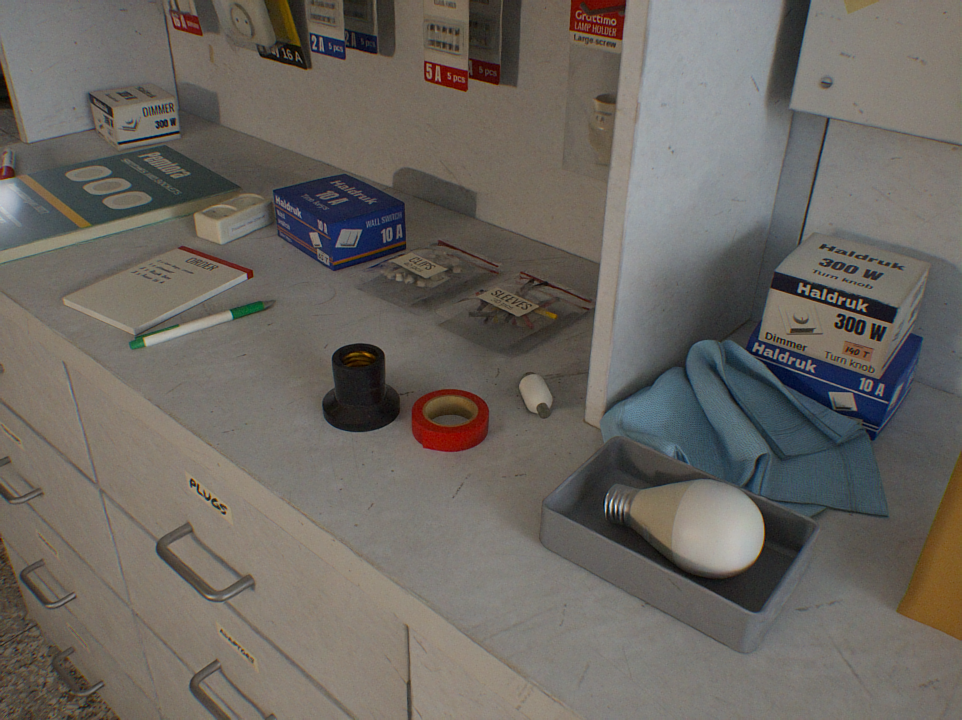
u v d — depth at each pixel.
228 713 0.962
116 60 1.301
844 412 0.681
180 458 0.764
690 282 0.706
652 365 0.711
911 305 0.662
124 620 1.113
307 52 1.139
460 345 0.792
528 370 0.758
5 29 1.174
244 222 0.980
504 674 0.500
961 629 0.511
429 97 1.021
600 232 0.927
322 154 1.202
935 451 0.668
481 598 0.536
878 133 0.698
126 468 0.874
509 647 0.505
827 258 0.686
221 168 1.177
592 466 0.603
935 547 0.499
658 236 0.635
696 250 0.692
